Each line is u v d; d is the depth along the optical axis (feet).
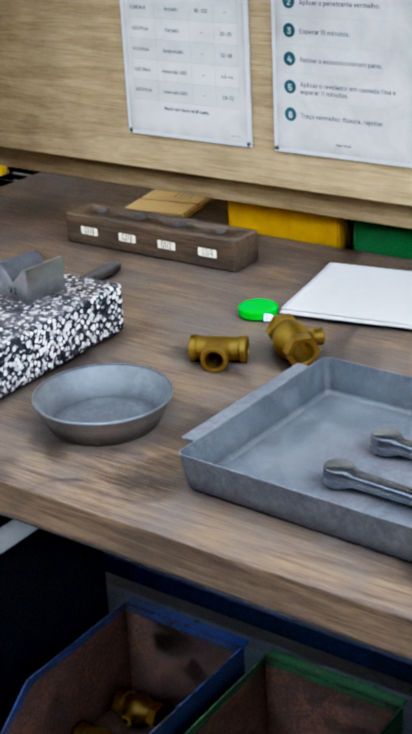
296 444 4.140
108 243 6.046
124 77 6.229
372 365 4.694
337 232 6.255
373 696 5.648
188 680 6.330
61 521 3.929
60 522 3.934
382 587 3.389
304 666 5.869
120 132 6.372
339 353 4.808
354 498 3.808
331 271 5.538
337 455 4.059
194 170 6.189
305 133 5.728
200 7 5.807
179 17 5.893
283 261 5.781
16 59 6.596
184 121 6.095
